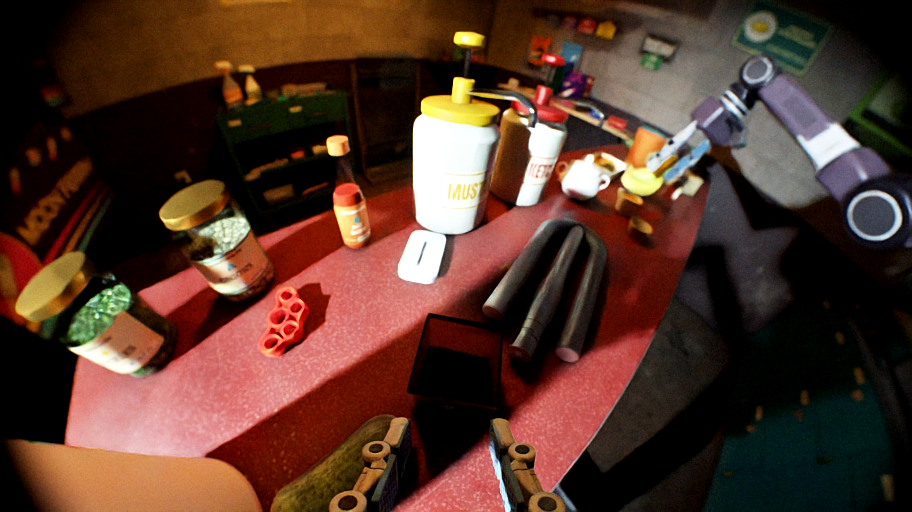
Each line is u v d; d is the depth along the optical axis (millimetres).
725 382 1270
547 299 317
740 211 1189
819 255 867
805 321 895
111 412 143
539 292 331
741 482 649
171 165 1113
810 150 205
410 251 373
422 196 384
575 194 583
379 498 83
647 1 1016
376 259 369
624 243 506
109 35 492
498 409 252
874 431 304
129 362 156
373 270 354
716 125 337
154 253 1248
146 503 63
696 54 995
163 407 171
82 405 132
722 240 1346
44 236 394
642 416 1096
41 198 389
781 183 937
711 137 364
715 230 1364
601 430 1038
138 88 737
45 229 401
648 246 519
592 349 318
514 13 1700
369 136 2069
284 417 206
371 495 89
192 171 1240
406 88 1956
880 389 344
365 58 1560
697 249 1514
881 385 347
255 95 1160
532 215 513
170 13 635
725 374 1314
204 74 956
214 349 230
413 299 332
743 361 1231
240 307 274
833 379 555
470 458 215
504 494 103
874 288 638
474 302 344
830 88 562
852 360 511
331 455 166
